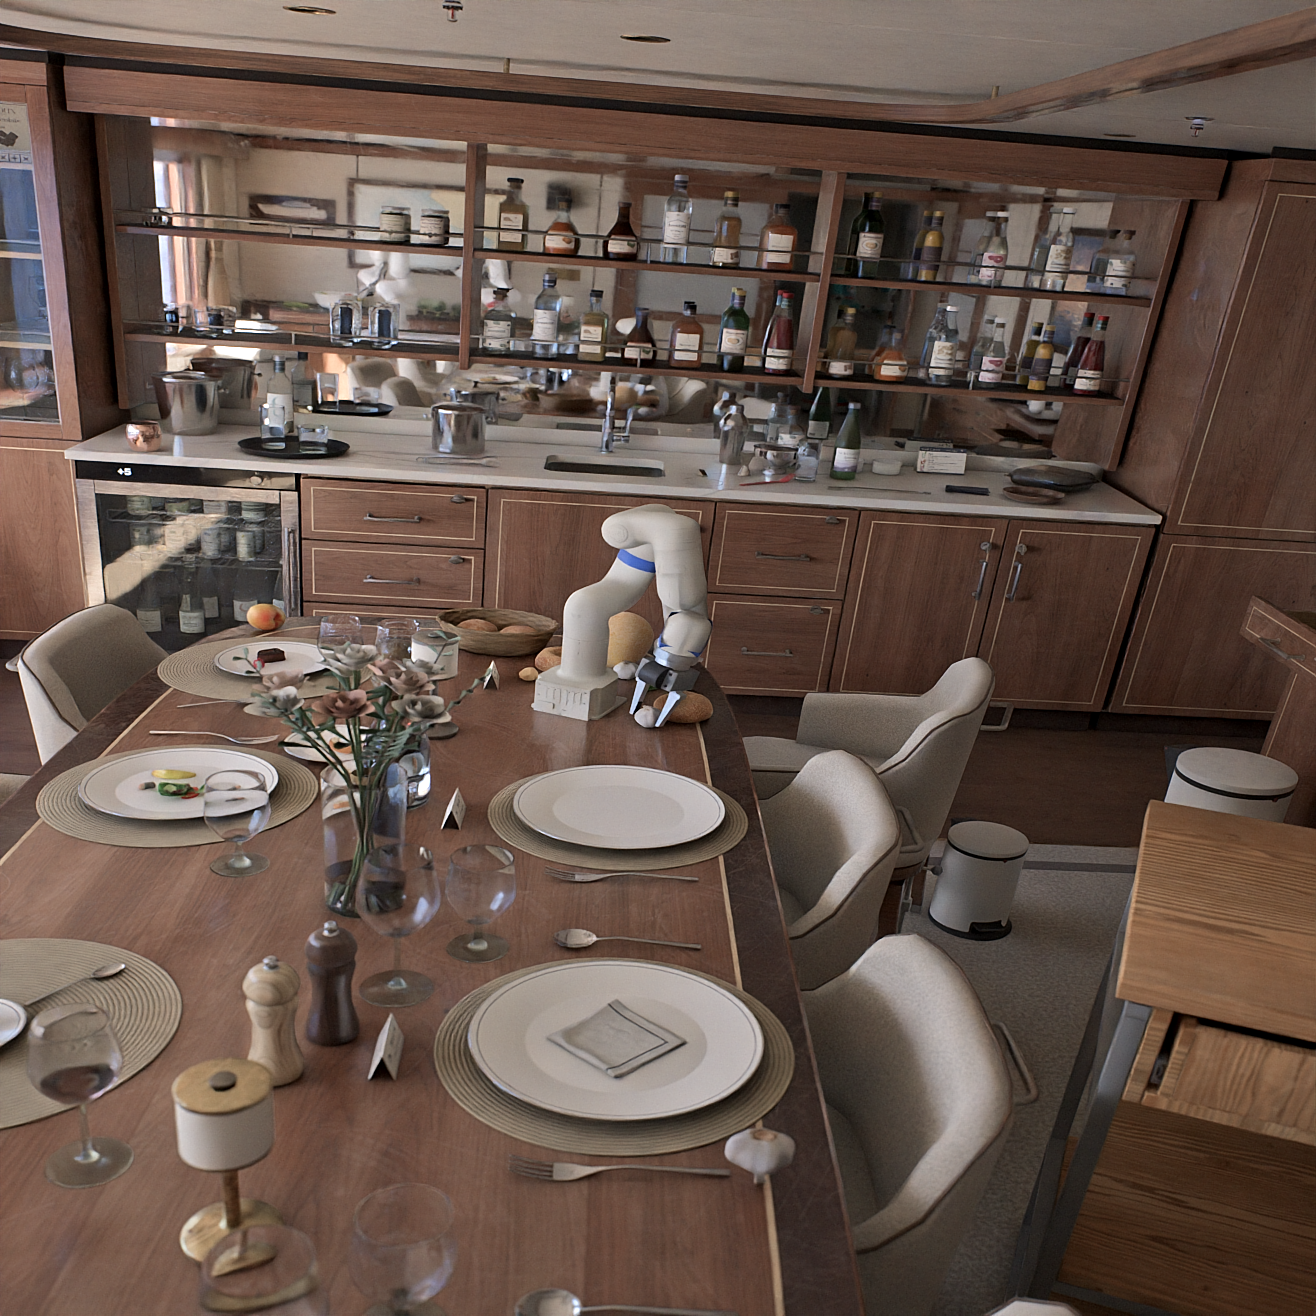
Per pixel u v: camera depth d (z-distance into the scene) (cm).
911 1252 133.6
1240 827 172.1
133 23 260.7
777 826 231.9
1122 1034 137.9
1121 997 136.1
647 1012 155.5
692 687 239.9
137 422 376.9
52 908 169.4
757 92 307.1
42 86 344.4
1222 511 395.3
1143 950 140.4
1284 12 154.6
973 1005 153.9
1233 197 370.4
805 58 234.6
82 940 162.9
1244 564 403.8
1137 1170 171.3
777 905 183.6
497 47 254.3
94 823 191.5
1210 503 394.0
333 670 164.0
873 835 195.3
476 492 382.8
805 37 207.3
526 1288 116.0
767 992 162.9
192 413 399.1
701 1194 128.6
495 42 246.2
